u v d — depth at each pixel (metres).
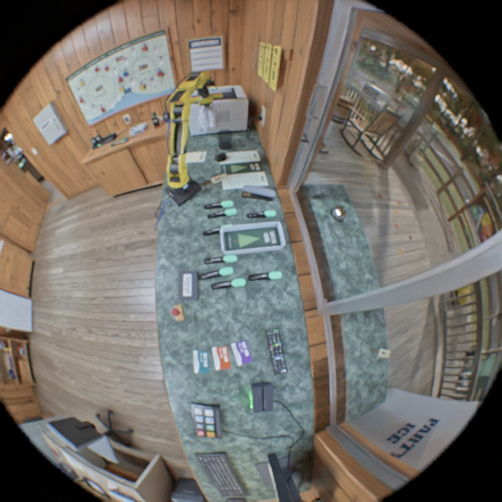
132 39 0.408
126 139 1.247
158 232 0.731
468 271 0.091
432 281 0.163
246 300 0.645
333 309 0.511
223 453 0.399
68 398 0.947
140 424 1.034
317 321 0.619
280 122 0.585
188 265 0.685
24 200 1.273
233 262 0.692
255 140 0.955
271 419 0.480
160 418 1.098
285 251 0.712
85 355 1.242
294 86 0.377
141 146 1.354
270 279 0.673
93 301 1.466
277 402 0.509
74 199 1.956
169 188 0.796
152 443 0.946
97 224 1.785
